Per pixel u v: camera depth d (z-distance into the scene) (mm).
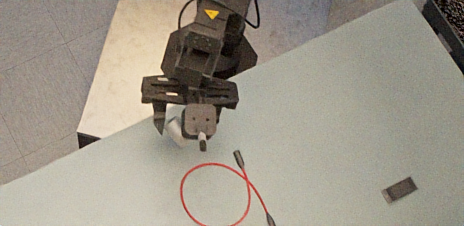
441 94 1309
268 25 1549
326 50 1332
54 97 2283
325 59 1327
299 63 1325
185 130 980
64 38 2336
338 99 1307
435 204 1255
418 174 1269
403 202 1256
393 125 1293
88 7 2365
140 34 1544
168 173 1271
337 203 1256
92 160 1278
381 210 1253
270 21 1552
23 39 2336
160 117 1078
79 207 1256
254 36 1542
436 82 1315
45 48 2327
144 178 1269
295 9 1559
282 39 1540
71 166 1275
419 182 1266
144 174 1271
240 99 1307
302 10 1559
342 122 1295
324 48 1333
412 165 1274
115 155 1280
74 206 1256
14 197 1261
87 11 2361
